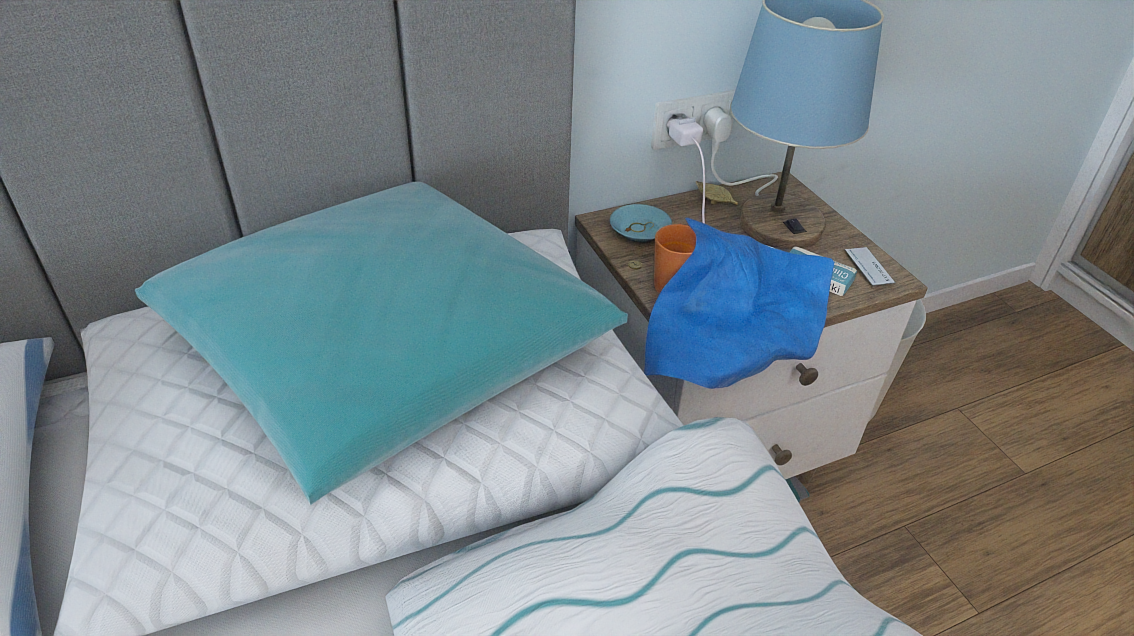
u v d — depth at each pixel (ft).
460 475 2.666
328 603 2.660
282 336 2.553
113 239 3.306
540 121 3.797
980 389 5.883
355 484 2.590
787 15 3.987
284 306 2.642
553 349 2.808
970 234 6.170
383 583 2.725
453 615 2.271
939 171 5.534
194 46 2.993
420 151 3.644
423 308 2.657
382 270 2.776
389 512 2.586
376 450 2.388
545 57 3.602
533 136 3.833
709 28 4.065
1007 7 4.823
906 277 4.069
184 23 2.989
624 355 3.178
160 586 2.375
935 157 5.423
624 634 2.259
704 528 2.572
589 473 2.799
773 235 4.196
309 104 3.299
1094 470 5.312
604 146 4.258
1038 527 4.949
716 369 3.550
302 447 2.296
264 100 3.213
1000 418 5.662
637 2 3.814
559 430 2.809
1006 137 5.608
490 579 2.331
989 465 5.328
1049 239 6.659
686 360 3.559
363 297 2.672
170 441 2.670
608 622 2.265
